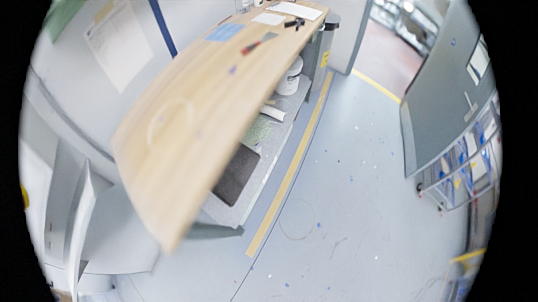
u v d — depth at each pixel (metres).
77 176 0.256
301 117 1.404
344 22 1.184
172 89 0.411
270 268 0.889
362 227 0.928
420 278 0.524
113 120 0.400
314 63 1.101
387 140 1.225
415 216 0.839
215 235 0.498
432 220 0.744
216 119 0.339
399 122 1.309
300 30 0.519
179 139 0.324
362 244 0.871
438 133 0.595
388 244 0.814
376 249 0.825
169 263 0.901
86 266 0.245
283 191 1.124
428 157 0.706
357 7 0.959
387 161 1.130
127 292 0.695
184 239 0.303
